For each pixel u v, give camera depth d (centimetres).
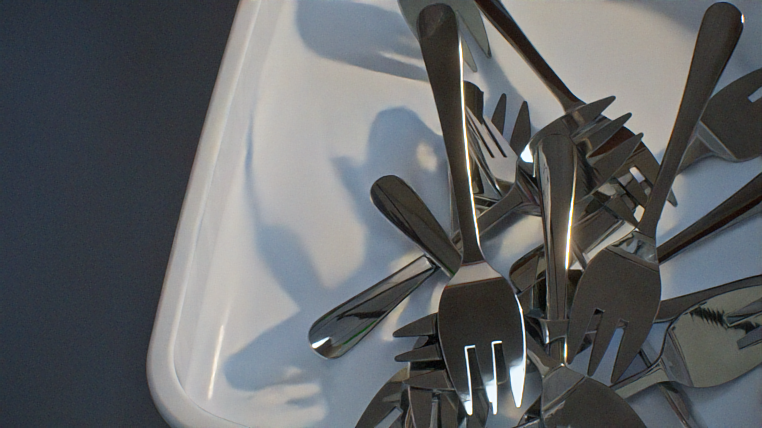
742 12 82.6
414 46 81.0
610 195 77.6
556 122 77.1
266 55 78.7
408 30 81.3
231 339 75.1
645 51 81.6
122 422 74.6
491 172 76.2
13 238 77.5
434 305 76.3
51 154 79.1
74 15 81.8
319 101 79.7
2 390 74.9
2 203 78.1
